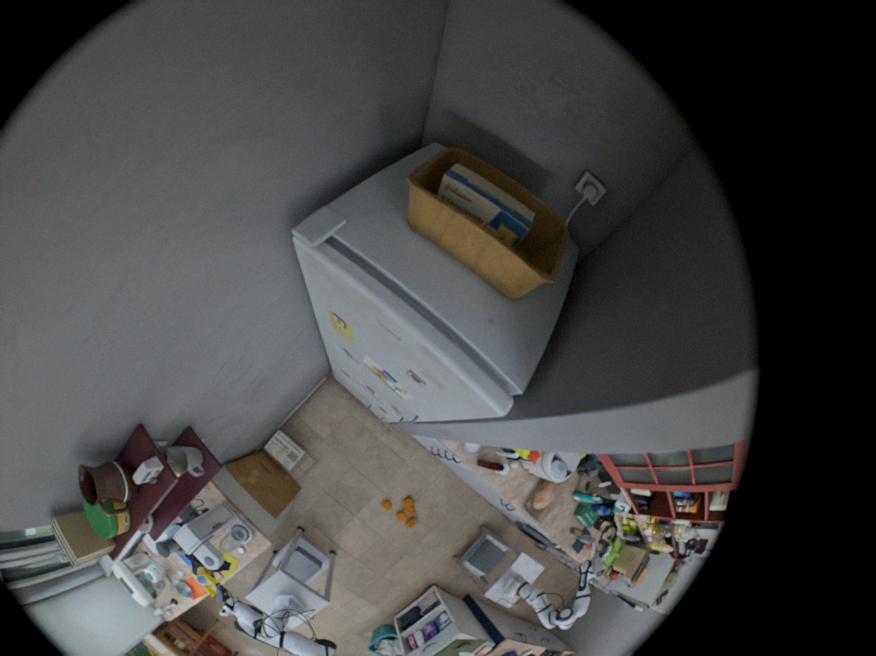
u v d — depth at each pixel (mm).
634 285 252
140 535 1034
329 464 2118
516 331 462
